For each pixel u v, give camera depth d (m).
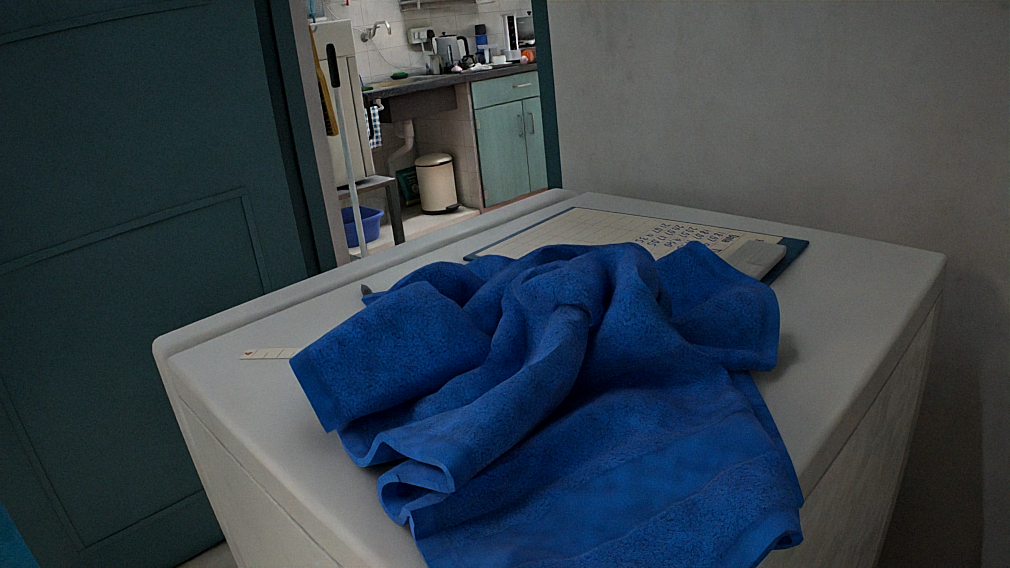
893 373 0.374
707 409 0.292
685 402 0.300
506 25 3.723
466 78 3.450
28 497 1.156
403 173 3.979
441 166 3.672
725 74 0.632
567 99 0.796
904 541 0.643
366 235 3.391
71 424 1.205
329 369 0.313
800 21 0.554
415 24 3.817
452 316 0.326
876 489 0.440
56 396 1.174
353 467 0.301
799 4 0.548
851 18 0.518
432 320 0.324
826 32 0.540
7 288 1.070
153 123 1.208
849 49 0.530
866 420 0.344
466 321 0.330
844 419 0.301
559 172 0.850
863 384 0.318
